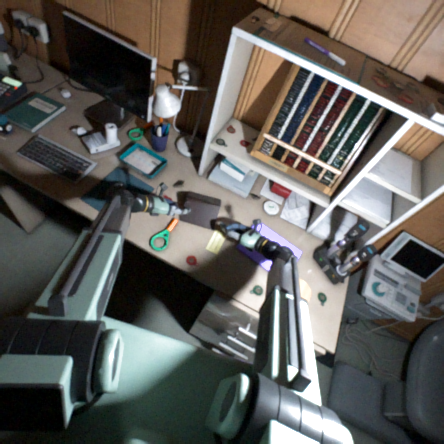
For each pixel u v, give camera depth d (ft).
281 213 4.075
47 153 3.689
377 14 2.574
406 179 3.028
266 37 2.480
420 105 2.467
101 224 1.923
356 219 4.240
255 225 3.163
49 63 4.866
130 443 1.019
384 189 3.599
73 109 4.300
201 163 3.924
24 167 3.531
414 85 2.680
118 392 1.548
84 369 1.095
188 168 4.163
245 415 1.164
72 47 3.832
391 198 3.531
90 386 1.146
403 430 4.885
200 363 1.727
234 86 3.321
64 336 1.146
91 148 3.828
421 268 4.046
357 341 5.857
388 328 6.136
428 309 5.088
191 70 3.642
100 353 1.164
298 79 3.166
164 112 3.229
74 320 1.255
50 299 1.222
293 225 4.019
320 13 2.755
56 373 1.027
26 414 1.019
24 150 3.625
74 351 1.113
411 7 2.438
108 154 3.963
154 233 3.442
